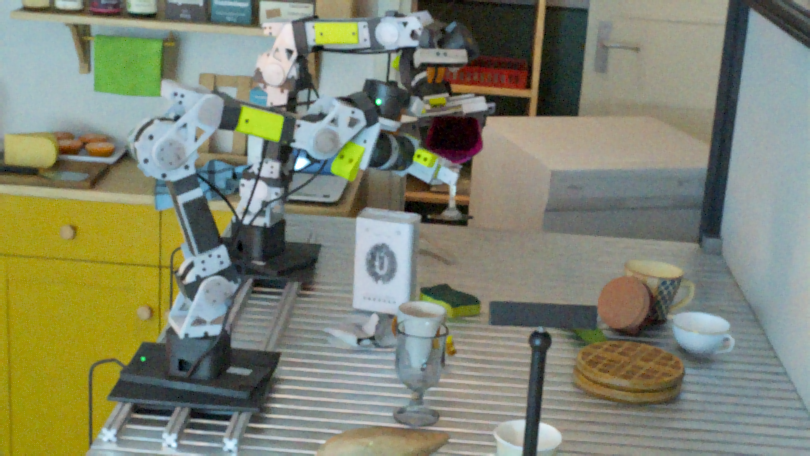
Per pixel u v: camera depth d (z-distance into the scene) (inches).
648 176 151.23
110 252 130.05
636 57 189.65
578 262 113.83
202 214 80.03
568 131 165.92
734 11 113.84
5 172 129.68
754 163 107.85
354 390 86.01
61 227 128.55
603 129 168.18
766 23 107.24
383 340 94.11
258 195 103.68
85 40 140.90
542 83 200.52
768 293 100.00
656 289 99.11
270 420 81.09
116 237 129.59
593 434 81.92
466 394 86.46
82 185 128.47
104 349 133.27
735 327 101.13
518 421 77.47
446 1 197.98
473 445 79.51
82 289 131.63
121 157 140.47
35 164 132.11
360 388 86.37
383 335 94.80
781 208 97.96
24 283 131.81
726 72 115.31
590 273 111.23
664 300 99.73
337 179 134.50
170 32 135.41
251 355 87.73
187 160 78.93
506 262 112.67
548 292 106.49
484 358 92.59
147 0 133.63
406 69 98.24
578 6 197.07
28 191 128.23
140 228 129.19
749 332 100.36
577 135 164.11
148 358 85.24
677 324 96.28
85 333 132.91
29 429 136.21
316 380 87.33
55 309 132.39
